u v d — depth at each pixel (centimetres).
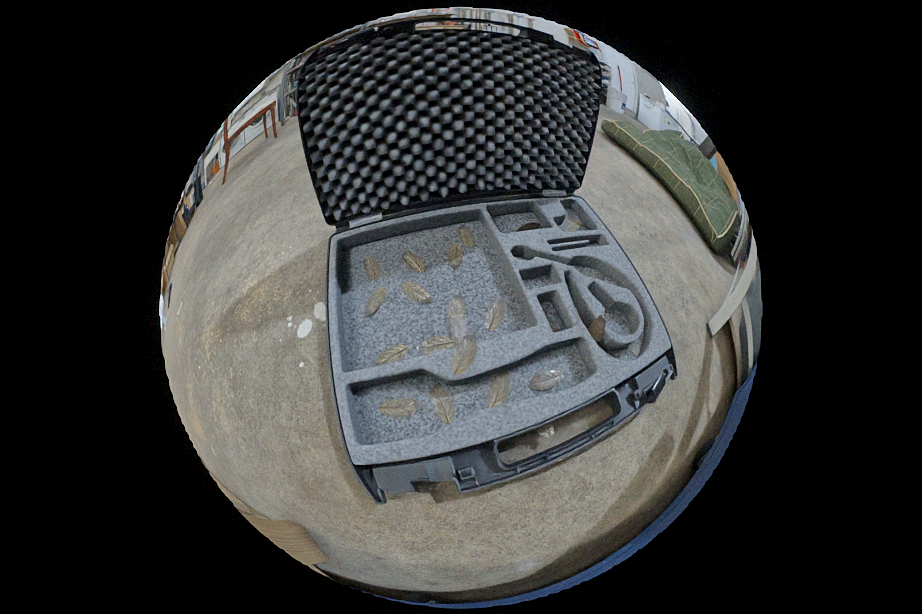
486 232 38.5
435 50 15.8
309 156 24.1
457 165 34.7
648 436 24.2
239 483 14.5
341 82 15.7
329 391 27.5
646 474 20.8
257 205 48.5
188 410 15.2
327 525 17.2
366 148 26.6
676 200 60.1
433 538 18.7
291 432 24.0
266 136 106.2
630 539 11.7
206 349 27.2
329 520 17.9
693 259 43.2
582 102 24.7
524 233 35.3
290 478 20.3
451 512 21.0
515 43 14.2
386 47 12.9
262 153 80.6
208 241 44.2
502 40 14.3
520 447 25.3
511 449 25.2
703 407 24.2
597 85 20.1
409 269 35.0
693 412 24.3
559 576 10.6
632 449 23.6
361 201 33.1
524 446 25.3
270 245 39.7
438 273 34.7
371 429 24.6
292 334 30.9
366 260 35.5
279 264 37.1
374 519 19.5
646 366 28.0
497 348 26.9
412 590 9.8
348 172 29.4
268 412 24.7
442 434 22.4
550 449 22.1
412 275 34.5
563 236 35.6
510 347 27.0
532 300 29.9
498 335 30.6
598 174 55.7
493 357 26.4
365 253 36.3
